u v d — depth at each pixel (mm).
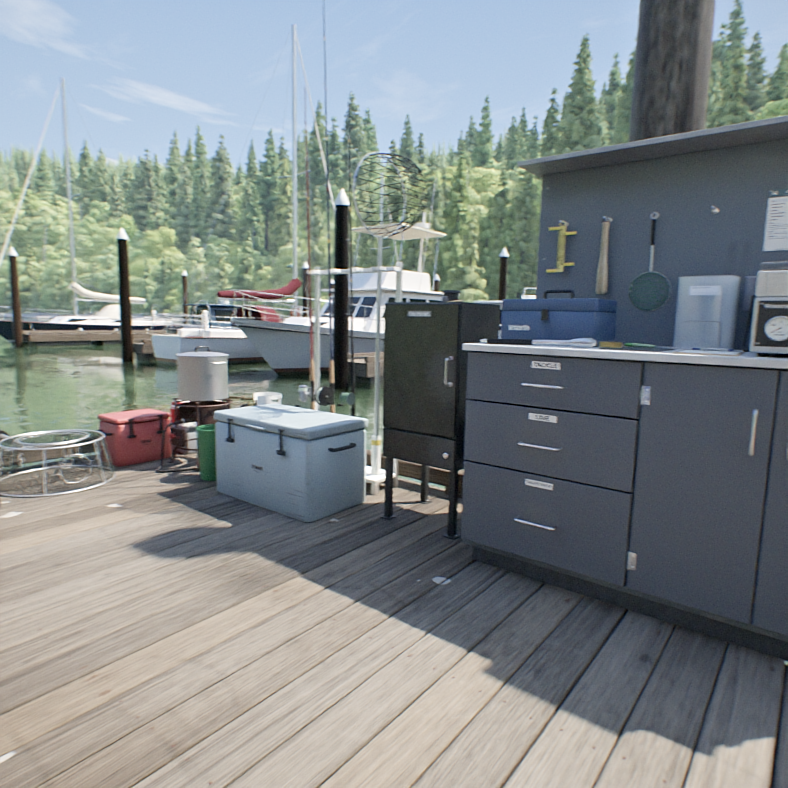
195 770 1149
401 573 2061
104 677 1437
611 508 1764
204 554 2189
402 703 1362
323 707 1343
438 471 3014
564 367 1816
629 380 1693
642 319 2197
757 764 1196
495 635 1666
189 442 3747
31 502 2753
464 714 1329
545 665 1525
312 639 1625
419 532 2464
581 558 1842
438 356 2334
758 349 1523
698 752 1226
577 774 1159
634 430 1698
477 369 2019
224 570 2055
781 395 1459
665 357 1611
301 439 2526
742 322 1989
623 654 1585
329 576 2026
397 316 2449
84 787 1101
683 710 1359
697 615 1702
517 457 1952
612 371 1722
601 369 1743
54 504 2725
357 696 1384
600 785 1133
